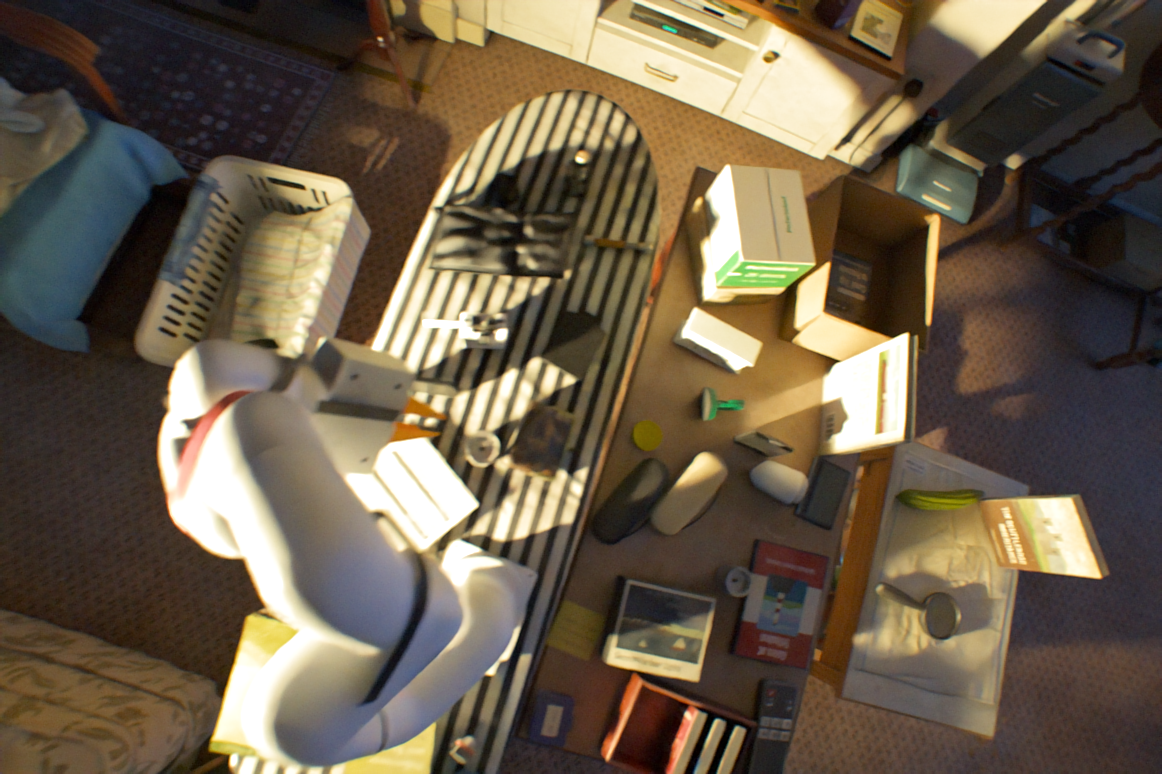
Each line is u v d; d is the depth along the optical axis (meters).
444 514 0.833
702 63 1.756
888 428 0.829
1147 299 1.984
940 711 0.952
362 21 1.868
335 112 1.785
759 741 0.872
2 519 1.390
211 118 1.710
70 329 1.337
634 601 0.853
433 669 0.540
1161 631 1.862
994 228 2.118
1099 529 1.909
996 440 1.913
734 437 0.997
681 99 1.906
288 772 0.734
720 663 0.913
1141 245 2.013
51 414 1.462
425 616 0.371
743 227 0.874
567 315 0.926
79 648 1.282
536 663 0.828
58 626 1.342
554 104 1.020
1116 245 2.040
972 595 1.008
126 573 1.412
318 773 0.740
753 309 1.057
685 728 0.825
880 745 1.625
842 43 1.498
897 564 0.997
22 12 1.074
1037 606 1.805
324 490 0.352
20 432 1.440
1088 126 1.929
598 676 0.881
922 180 2.007
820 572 0.958
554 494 0.875
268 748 0.352
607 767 1.501
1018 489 1.072
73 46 1.094
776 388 1.031
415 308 0.902
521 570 0.838
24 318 1.251
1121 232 2.033
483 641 0.554
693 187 1.095
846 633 1.008
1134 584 1.885
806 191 1.999
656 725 0.872
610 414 0.918
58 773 0.929
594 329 0.928
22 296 1.228
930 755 1.641
